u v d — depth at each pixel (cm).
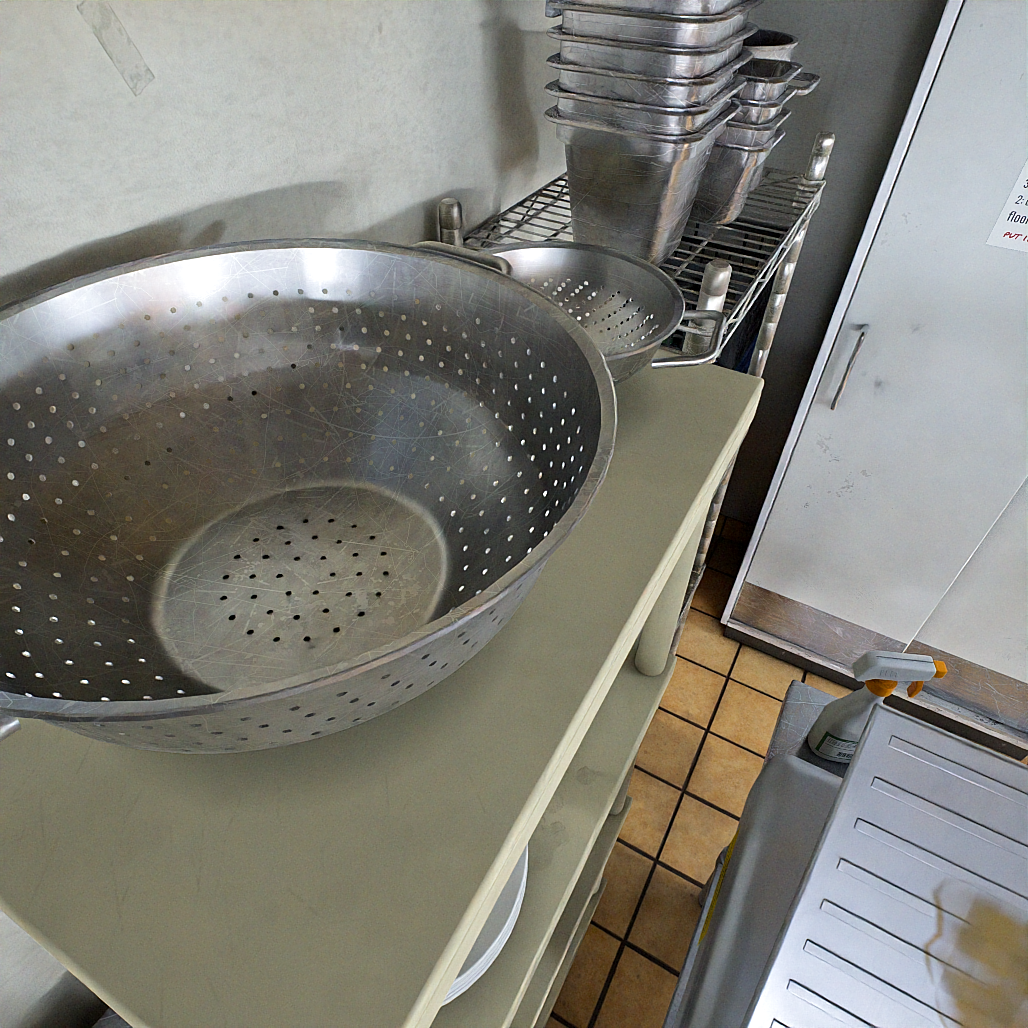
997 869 49.4
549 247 61.4
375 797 34.6
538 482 40.0
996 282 122.2
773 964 53.7
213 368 46.3
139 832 33.2
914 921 50.8
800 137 163.2
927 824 51.0
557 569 45.8
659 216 68.9
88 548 39.3
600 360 35.1
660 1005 147.6
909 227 123.6
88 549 39.3
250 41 50.0
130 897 31.1
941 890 50.4
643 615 46.1
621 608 43.5
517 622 42.6
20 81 38.6
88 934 30.0
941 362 134.6
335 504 46.4
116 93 43.3
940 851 50.6
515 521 40.2
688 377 62.8
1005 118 108.4
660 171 65.1
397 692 27.0
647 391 61.0
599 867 115.5
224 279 44.4
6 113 38.6
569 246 61.4
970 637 172.1
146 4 43.0
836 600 182.8
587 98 62.5
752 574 191.8
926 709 194.5
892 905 51.3
